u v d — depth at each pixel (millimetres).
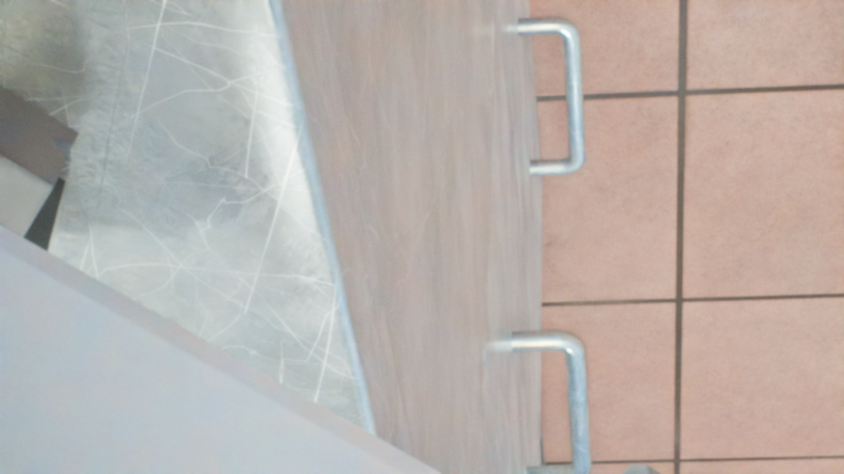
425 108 559
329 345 381
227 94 322
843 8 1467
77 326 87
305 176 339
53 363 82
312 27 338
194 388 89
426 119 561
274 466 87
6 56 317
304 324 376
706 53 1511
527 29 1155
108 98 324
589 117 1576
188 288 367
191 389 89
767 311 1786
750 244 1705
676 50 1509
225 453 85
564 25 1154
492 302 835
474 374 717
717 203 1660
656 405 1920
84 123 329
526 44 1267
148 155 336
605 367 1868
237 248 357
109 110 327
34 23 310
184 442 84
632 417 1939
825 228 1684
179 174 340
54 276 90
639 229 1693
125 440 80
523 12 1237
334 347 382
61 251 359
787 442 1968
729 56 1513
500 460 855
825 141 1591
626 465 2014
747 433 1956
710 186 1642
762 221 1679
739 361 1853
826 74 1526
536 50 1514
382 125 453
